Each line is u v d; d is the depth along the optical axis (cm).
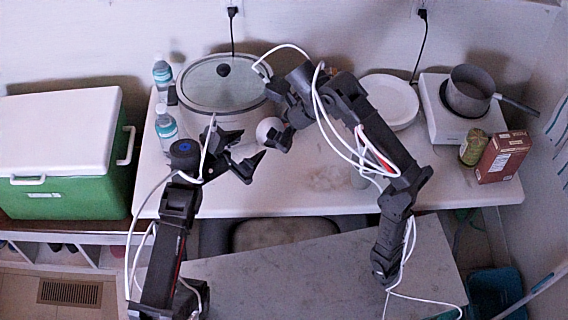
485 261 201.8
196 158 94.2
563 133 135.9
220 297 123.1
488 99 137.6
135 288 124.1
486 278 179.4
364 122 89.6
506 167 132.7
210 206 136.1
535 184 166.9
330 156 146.0
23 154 138.3
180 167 94.2
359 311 120.3
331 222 214.6
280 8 144.2
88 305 190.9
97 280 198.5
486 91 147.5
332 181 140.8
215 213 135.8
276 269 127.8
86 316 188.2
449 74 157.3
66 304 190.6
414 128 152.4
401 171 90.0
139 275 126.5
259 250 131.2
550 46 148.8
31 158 137.4
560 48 141.7
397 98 156.1
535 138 166.5
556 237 148.6
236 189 139.4
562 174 134.6
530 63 161.5
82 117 146.8
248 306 121.6
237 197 137.8
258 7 143.7
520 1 106.1
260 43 155.7
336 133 86.9
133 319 81.5
